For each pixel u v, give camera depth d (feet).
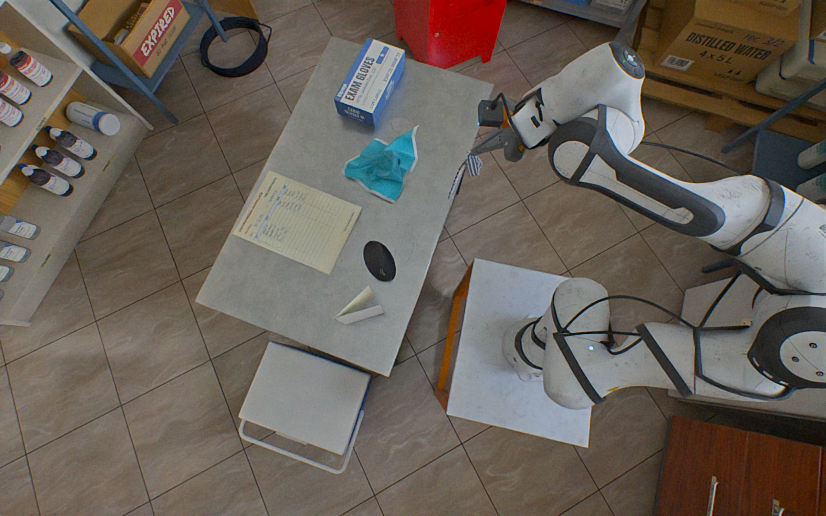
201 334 5.707
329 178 3.644
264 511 5.071
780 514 3.201
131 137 6.385
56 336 5.707
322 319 3.282
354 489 5.135
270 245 3.457
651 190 1.770
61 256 5.918
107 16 6.010
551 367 2.403
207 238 6.112
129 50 5.613
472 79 3.940
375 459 5.233
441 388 5.059
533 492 5.114
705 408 5.120
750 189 1.711
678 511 4.382
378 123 3.804
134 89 6.051
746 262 1.818
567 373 2.324
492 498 5.098
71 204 5.858
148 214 6.230
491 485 5.140
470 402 3.448
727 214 1.699
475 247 6.046
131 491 5.144
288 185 3.617
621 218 6.165
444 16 5.572
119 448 5.288
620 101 1.948
